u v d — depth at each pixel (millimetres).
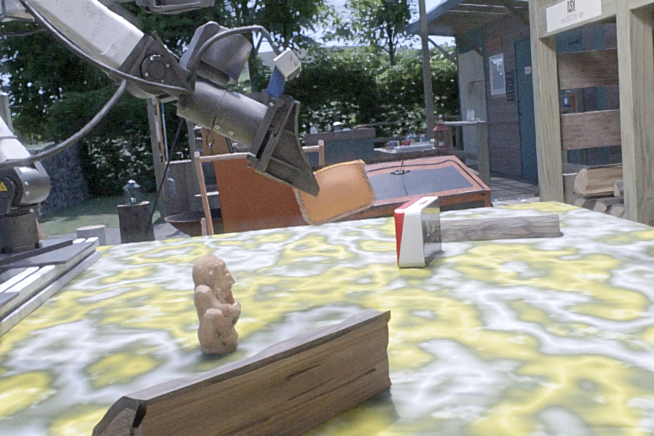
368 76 15533
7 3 1144
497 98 12228
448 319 799
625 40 1490
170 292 1066
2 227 1203
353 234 1445
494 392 584
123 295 1075
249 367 501
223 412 488
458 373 634
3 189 1179
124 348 802
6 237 1203
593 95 8721
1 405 658
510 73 11424
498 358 662
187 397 466
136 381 690
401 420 547
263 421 511
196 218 6150
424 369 651
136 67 882
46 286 1109
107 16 877
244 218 3711
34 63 17858
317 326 819
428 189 3132
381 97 15536
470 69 14367
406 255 1074
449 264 1083
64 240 1304
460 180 3229
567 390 575
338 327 563
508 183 10548
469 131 14508
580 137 2009
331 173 970
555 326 740
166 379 687
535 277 954
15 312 957
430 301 882
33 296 1043
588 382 587
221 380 483
